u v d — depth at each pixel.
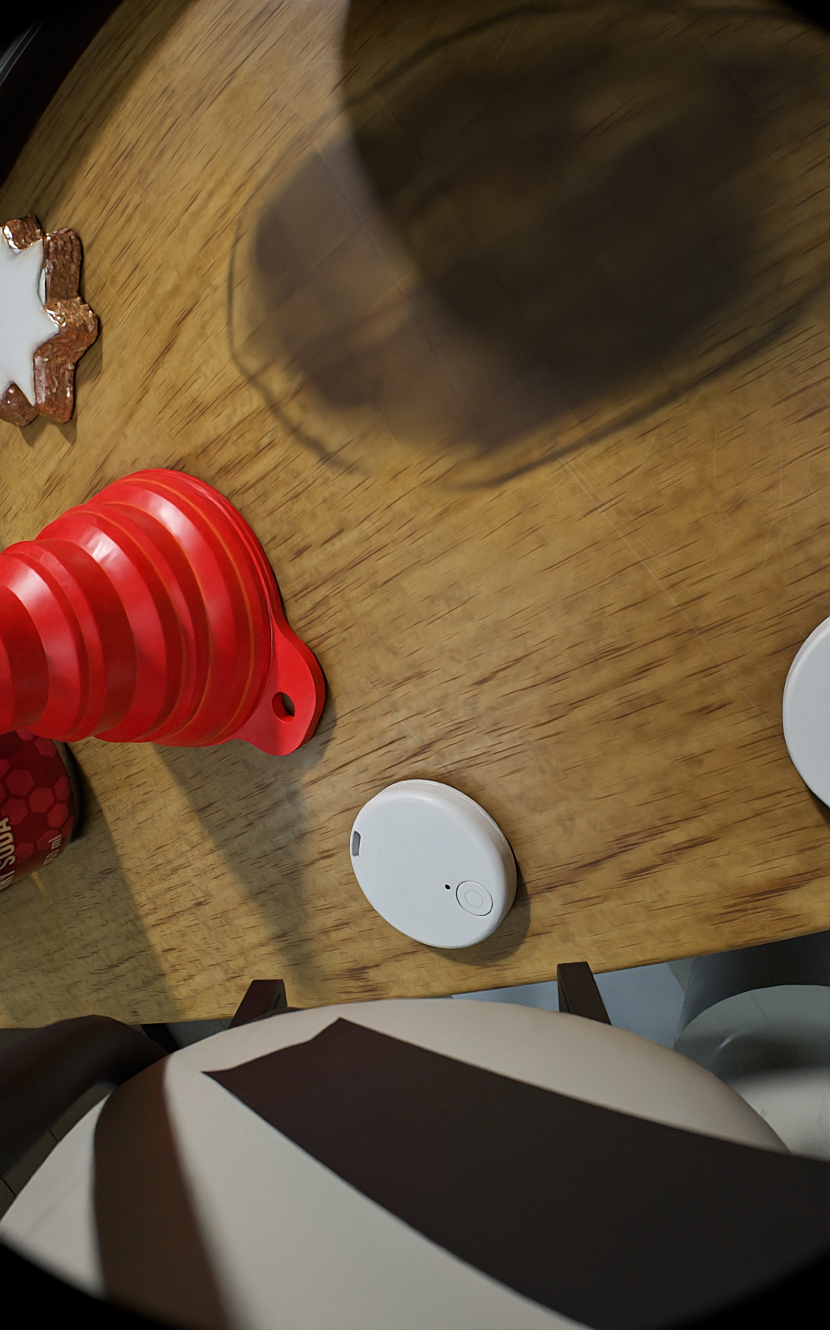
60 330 0.155
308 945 0.178
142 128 0.139
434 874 0.139
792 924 0.112
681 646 0.111
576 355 0.107
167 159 0.138
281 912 0.180
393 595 0.136
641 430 0.106
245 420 0.144
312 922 0.174
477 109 0.104
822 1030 0.227
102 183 0.149
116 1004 0.247
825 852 0.107
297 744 0.154
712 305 0.095
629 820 0.123
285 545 0.147
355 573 0.140
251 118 0.125
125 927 0.225
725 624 0.107
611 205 0.098
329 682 0.151
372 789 0.152
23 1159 1.565
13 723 0.122
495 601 0.126
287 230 0.127
